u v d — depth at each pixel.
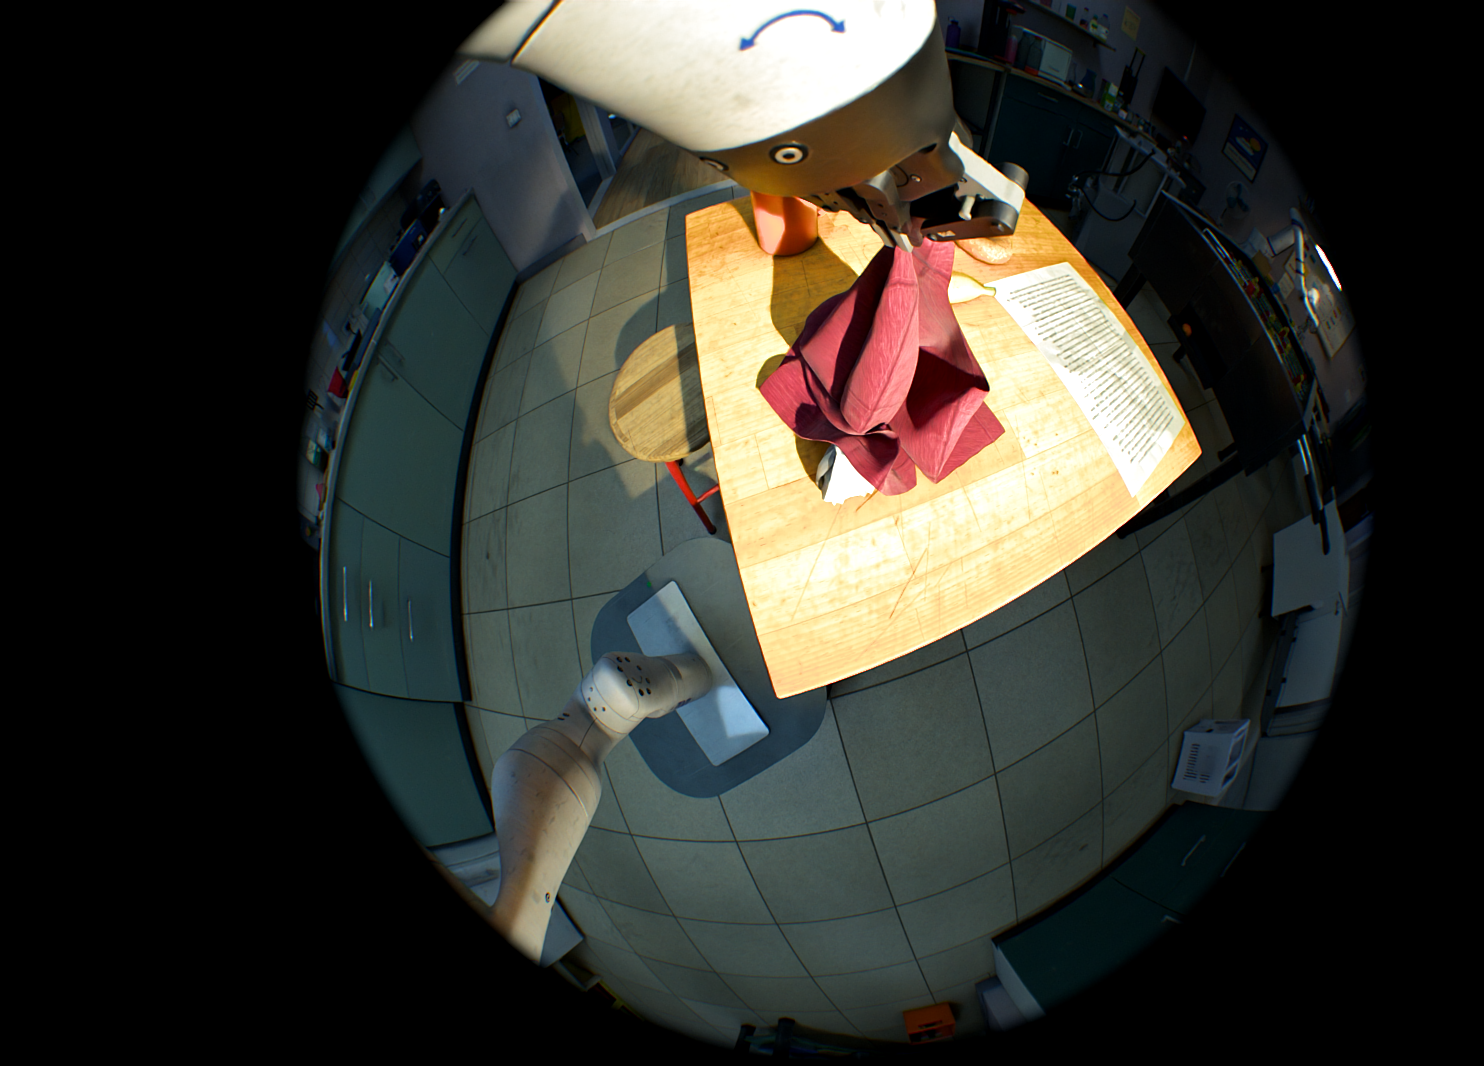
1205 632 0.840
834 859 0.681
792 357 0.351
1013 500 0.301
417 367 0.693
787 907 0.589
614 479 1.099
